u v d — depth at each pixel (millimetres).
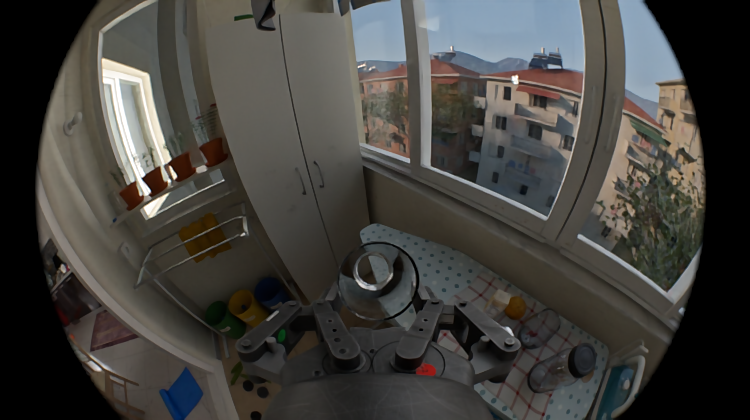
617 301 169
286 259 967
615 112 140
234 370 779
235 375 742
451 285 524
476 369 54
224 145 863
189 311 780
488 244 600
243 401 604
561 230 360
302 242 992
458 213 615
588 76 176
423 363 58
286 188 826
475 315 88
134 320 344
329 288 149
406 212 958
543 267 425
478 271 546
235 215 1045
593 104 180
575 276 301
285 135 731
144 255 630
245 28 441
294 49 593
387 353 68
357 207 1135
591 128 204
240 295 1147
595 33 105
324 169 908
